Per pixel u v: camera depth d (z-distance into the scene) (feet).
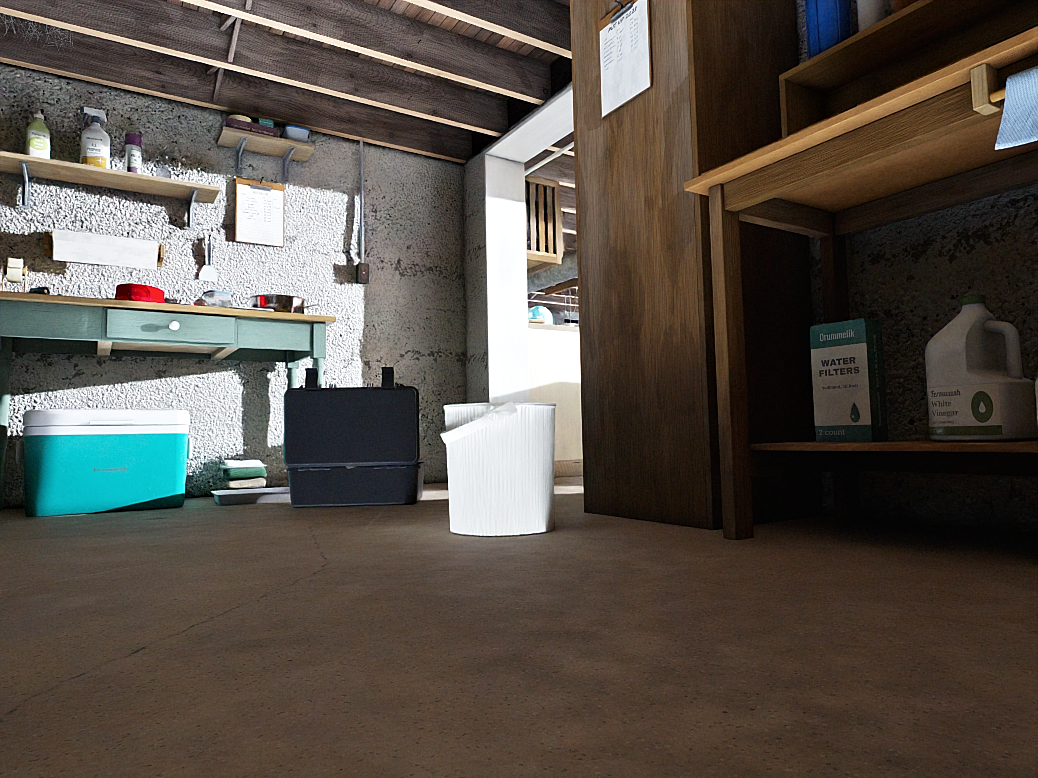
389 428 8.237
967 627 2.771
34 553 5.196
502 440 5.577
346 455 8.187
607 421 6.856
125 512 8.175
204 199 10.373
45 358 9.311
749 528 5.183
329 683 2.288
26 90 9.420
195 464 10.186
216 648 2.703
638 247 6.519
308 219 11.399
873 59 5.870
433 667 2.425
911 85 3.930
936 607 3.088
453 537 5.564
